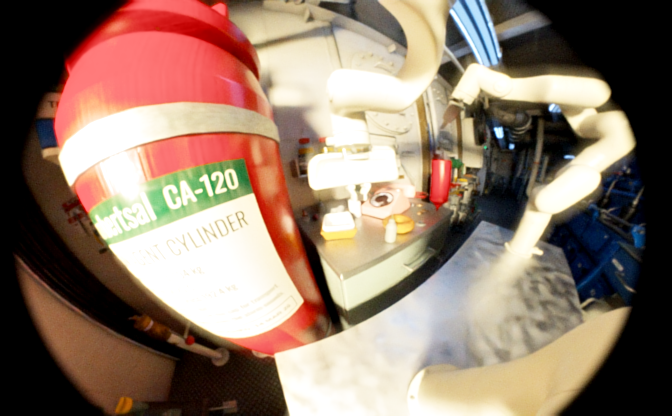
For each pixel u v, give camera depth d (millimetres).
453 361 104
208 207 116
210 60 56
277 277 210
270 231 198
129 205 57
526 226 223
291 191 554
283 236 230
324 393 102
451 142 980
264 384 348
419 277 567
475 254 344
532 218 200
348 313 376
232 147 124
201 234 114
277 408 226
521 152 2100
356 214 525
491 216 1744
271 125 180
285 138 457
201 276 118
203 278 120
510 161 3294
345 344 198
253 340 197
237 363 448
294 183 547
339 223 450
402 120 612
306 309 295
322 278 530
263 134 162
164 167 72
